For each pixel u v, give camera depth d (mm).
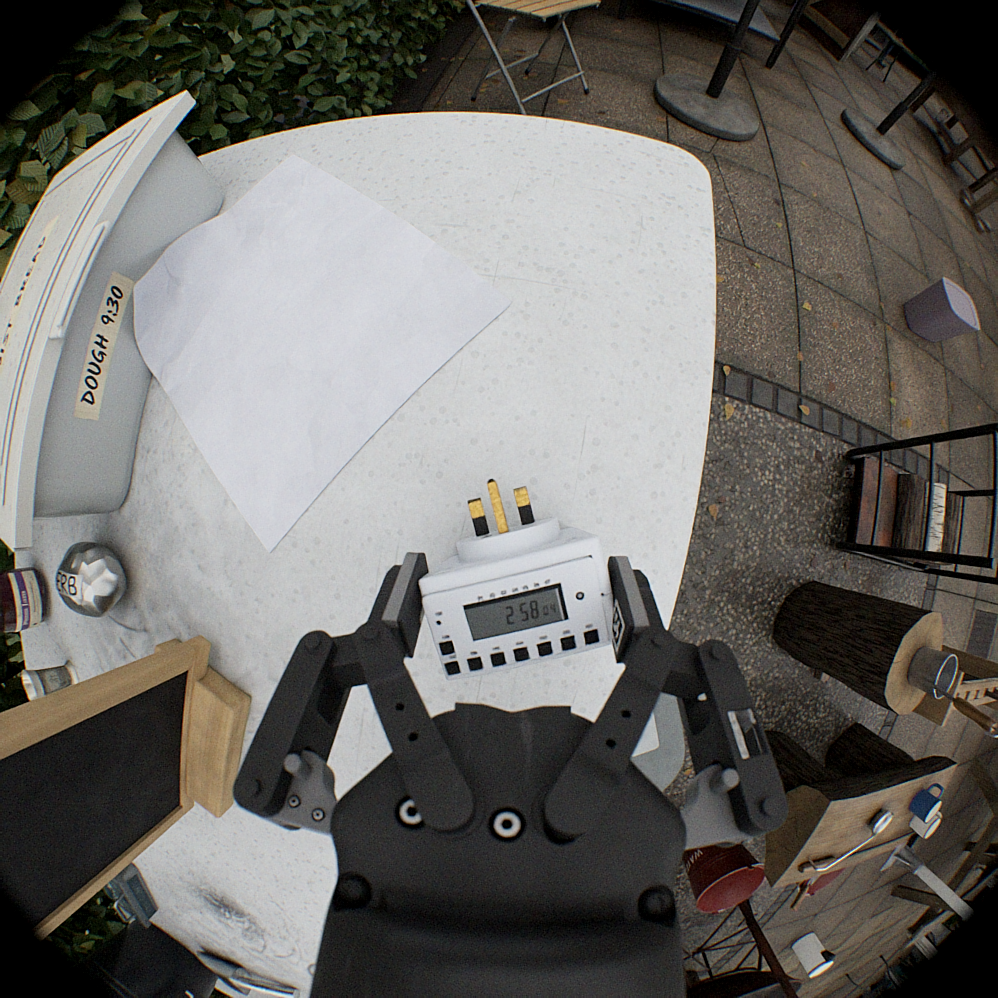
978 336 794
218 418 211
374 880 51
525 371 200
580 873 52
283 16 298
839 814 466
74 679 223
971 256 772
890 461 866
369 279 204
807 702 882
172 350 214
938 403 836
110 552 199
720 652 94
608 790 61
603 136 196
